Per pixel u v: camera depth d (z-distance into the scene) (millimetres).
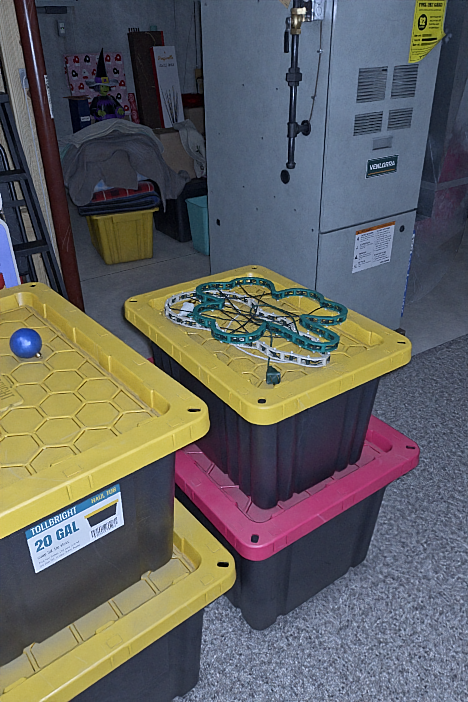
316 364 1065
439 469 1817
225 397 1031
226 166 2328
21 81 2246
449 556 1521
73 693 867
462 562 1504
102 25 4522
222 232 2504
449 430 1989
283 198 2086
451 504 1685
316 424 1129
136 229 3362
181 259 3472
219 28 2102
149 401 955
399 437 1344
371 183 2011
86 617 982
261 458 1097
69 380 1034
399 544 1559
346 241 2060
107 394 993
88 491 786
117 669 993
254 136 2119
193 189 3583
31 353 1081
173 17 4813
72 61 4441
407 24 1810
